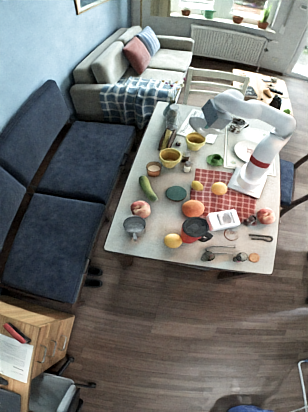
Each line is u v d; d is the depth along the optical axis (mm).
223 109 878
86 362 1538
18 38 992
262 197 1307
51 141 1709
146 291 1796
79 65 1767
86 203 1607
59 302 1447
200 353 1593
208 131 1098
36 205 1589
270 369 1505
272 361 1538
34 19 984
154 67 2269
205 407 1358
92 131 1846
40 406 976
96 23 1716
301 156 2328
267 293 1790
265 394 1390
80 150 1770
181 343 1630
